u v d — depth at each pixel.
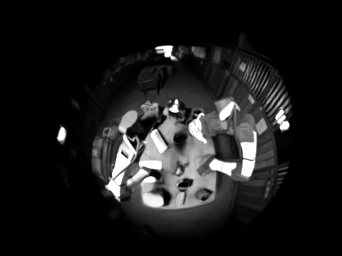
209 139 0.663
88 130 1.131
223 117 0.170
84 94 0.616
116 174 0.146
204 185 0.465
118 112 1.938
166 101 2.015
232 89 1.215
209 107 1.913
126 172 0.177
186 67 4.016
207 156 0.582
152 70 1.486
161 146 0.584
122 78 2.869
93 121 1.409
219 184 0.990
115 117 1.847
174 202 0.396
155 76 1.514
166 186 0.481
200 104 1.958
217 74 1.592
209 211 0.619
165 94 2.178
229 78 1.135
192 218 0.566
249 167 0.114
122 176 0.159
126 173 0.178
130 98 2.223
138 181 0.291
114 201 0.621
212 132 0.261
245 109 0.950
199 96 2.137
